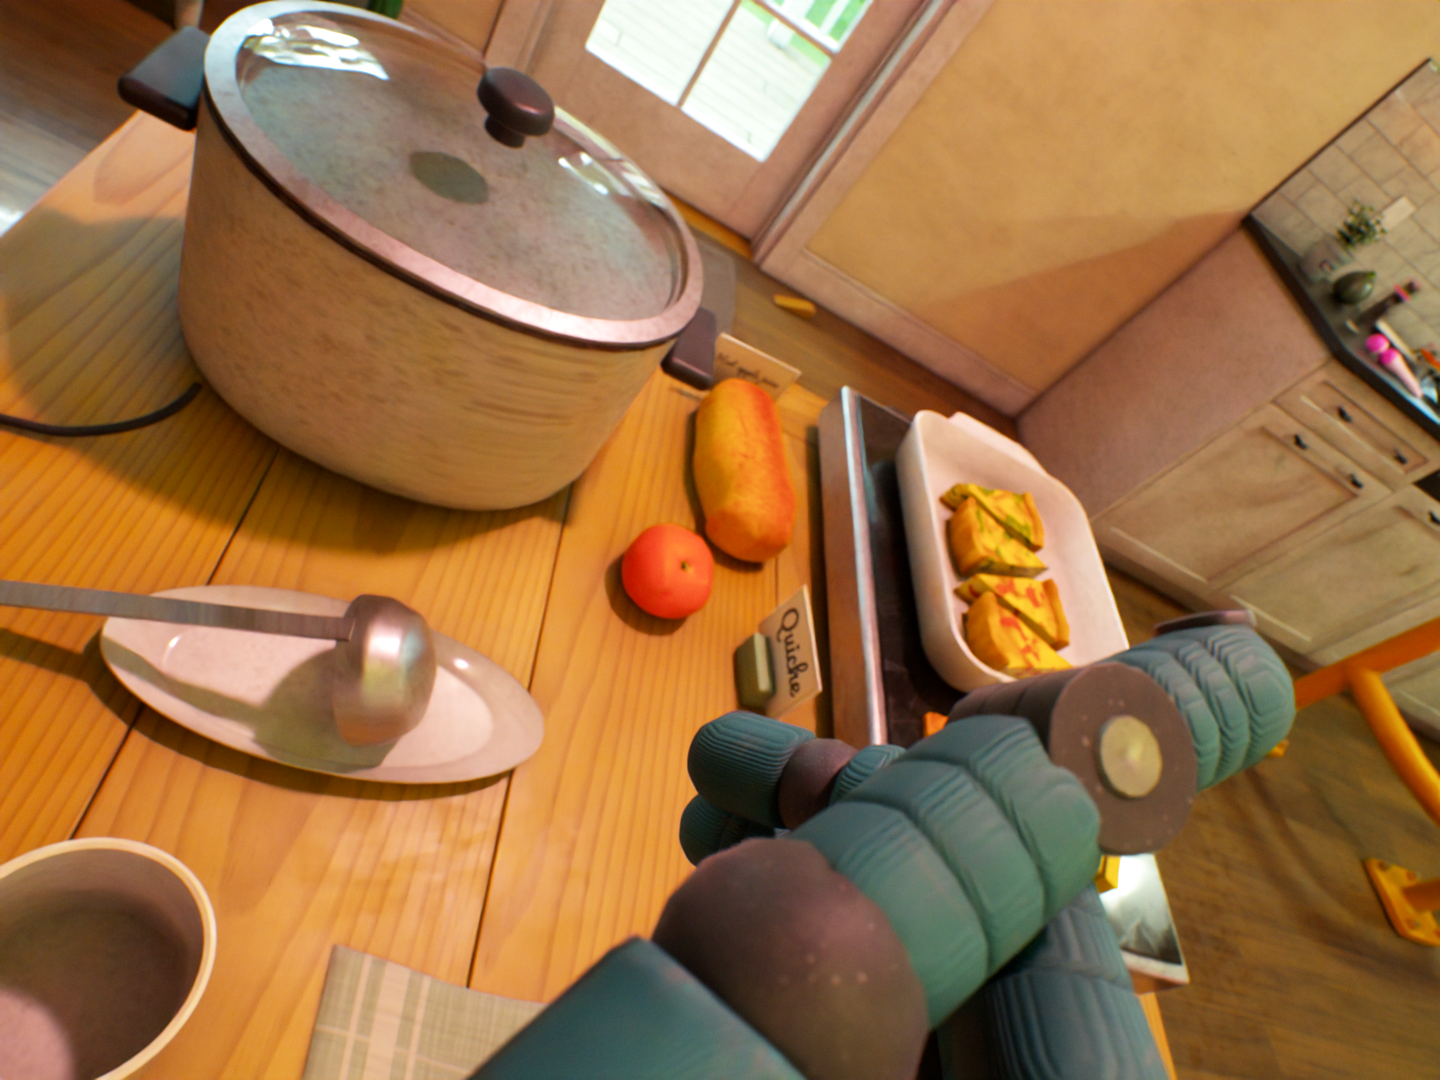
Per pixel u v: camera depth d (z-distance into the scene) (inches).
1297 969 84.36
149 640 16.67
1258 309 89.63
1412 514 97.07
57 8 64.97
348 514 20.96
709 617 25.63
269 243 16.50
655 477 27.70
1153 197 94.04
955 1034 2.98
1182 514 98.93
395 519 21.60
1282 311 86.94
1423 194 92.04
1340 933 92.42
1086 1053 2.60
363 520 21.09
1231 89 85.10
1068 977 2.87
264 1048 14.50
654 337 19.21
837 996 2.26
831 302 105.89
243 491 19.79
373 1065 15.14
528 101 17.76
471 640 20.91
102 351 19.77
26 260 19.98
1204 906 81.68
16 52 60.62
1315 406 85.68
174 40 18.05
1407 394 84.13
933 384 111.21
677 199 100.90
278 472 20.54
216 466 19.76
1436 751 139.33
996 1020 2.81
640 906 19.53
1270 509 97.59
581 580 23.78
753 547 26.73
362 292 16.65
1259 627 114.75
